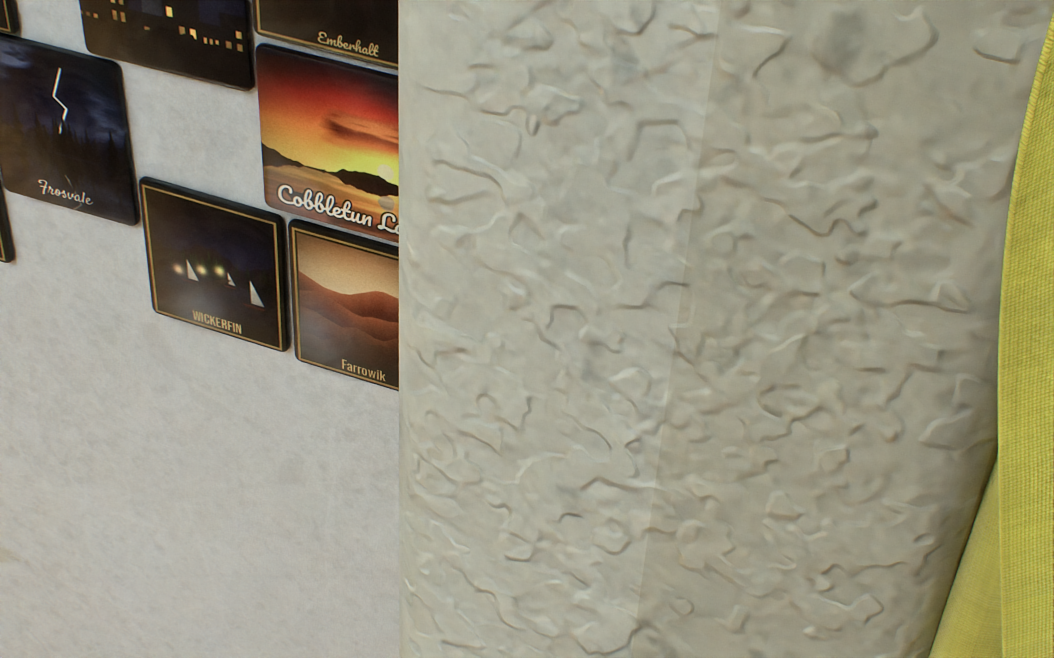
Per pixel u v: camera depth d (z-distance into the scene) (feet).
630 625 1.393
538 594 1.415
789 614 1.313
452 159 1.172
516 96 1.119
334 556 2.110
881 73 1.006
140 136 1.804
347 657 2.229
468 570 1.432
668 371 1.212
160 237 1.871
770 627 1.330
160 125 1.783
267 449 2.035
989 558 1.230
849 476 1.204
